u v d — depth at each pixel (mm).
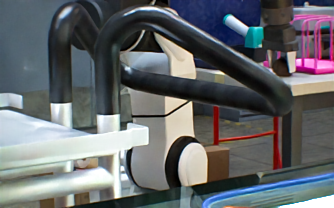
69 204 1091
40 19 5872
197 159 2089
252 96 1027
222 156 3394
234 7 3010
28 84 5879
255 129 6035
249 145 5483
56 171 1083
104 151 860
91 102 6167
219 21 2980
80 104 6118
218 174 3394
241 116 6343
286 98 964
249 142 5579
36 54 5887
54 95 1068
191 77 2088
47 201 3578
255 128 6073
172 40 960
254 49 2700
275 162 4049
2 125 1028
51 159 827
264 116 6466
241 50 2748
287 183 543
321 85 2272
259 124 6229
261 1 2326
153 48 1992
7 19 5739
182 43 957
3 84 5777
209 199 505
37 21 5862
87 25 1133
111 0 1886
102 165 988
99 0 1880
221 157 3393
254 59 2704
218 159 3386
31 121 1054
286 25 2331
